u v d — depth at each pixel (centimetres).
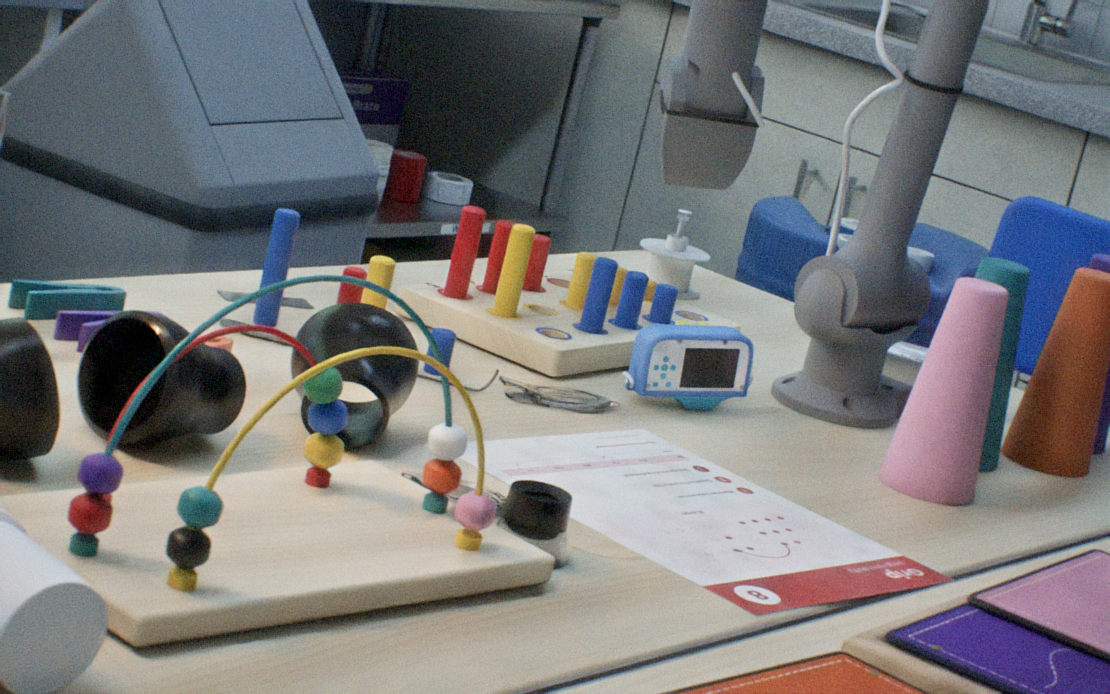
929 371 188.7
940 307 327.9
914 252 338.9
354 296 199.0
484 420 183.8
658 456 184.5
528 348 199.6
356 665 133.7
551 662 140.4
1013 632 136.7
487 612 145.8
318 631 137.2
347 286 198.7
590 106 426.7
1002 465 203.9
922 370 189.6
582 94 417.4
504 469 173.1
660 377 196.7
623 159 423.0
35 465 152.8
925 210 387.6
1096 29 429.7
